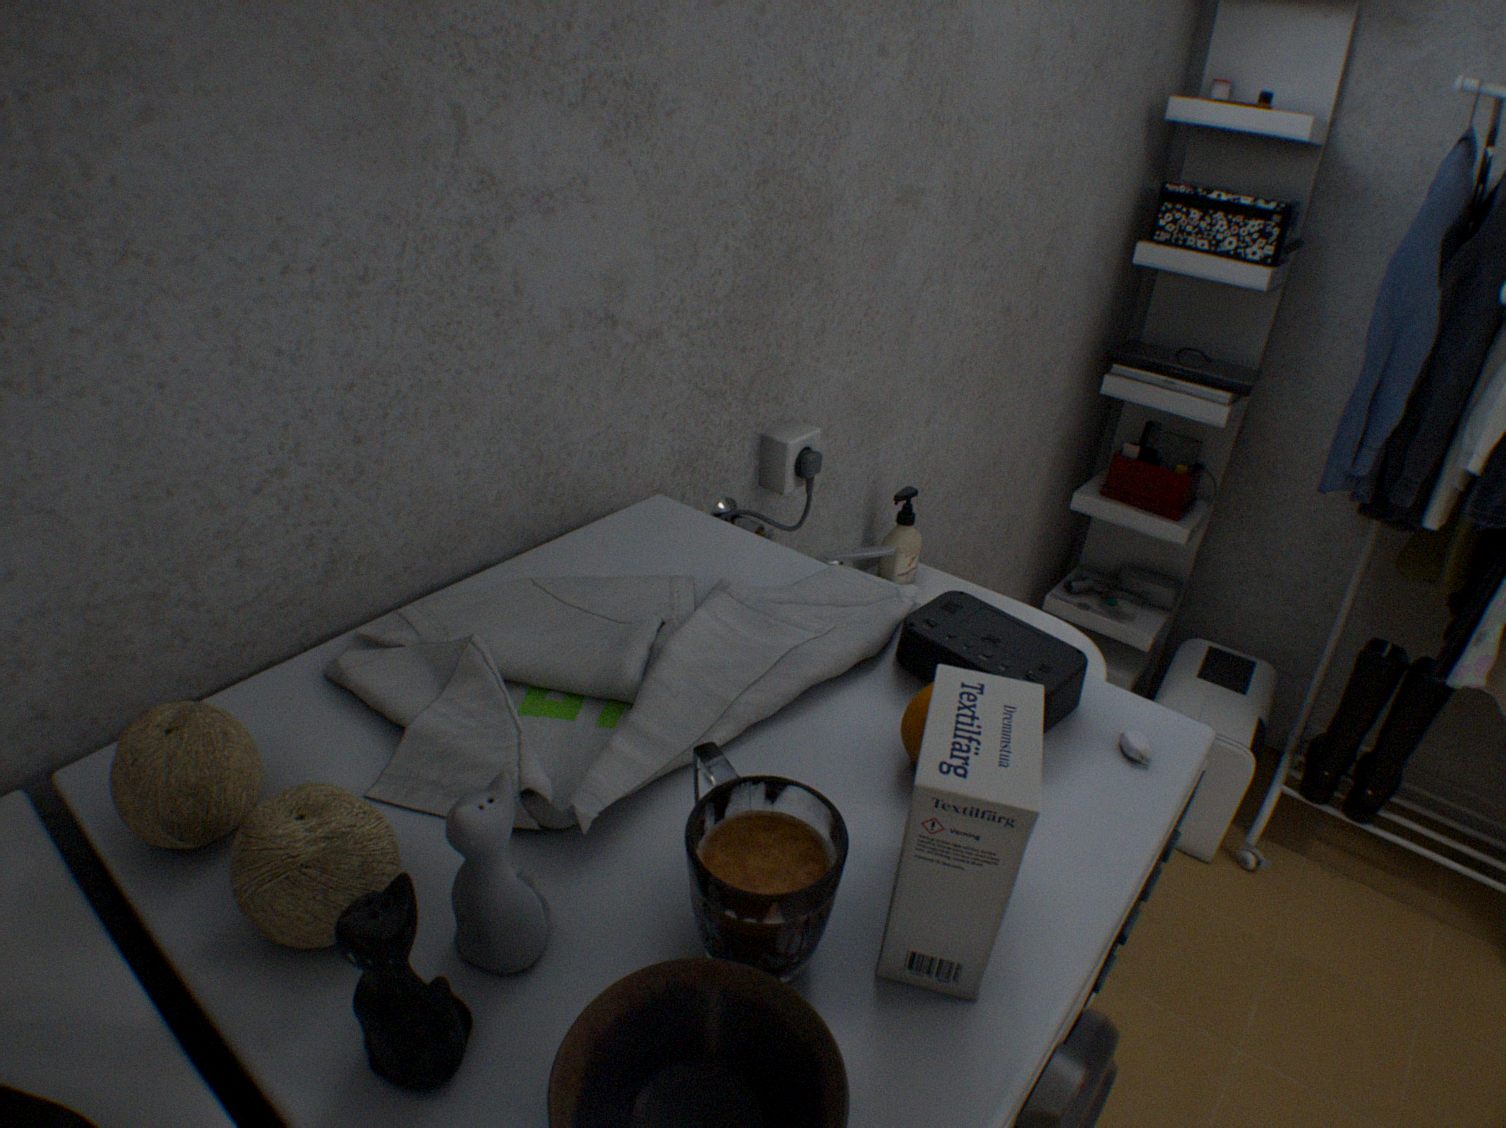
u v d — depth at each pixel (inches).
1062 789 22.96
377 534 29.12
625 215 32.34
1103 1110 61.93
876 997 17.58
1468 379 55.21
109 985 16.42
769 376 43.28
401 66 23.62
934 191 49.03
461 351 29.05
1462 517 60.19
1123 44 62.58
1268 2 68.57
